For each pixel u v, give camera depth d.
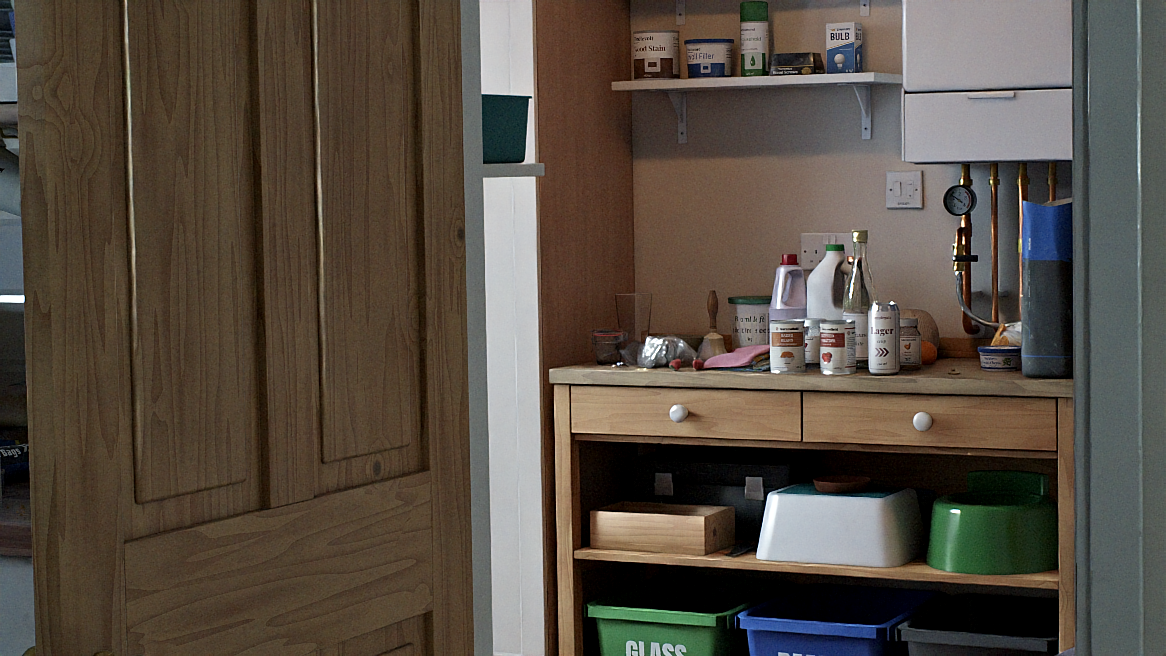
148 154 2.504
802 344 5.042
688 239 5.648
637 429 5.181
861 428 4.949
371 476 2.924
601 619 5.289
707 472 5.400
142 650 2.497
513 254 5.297
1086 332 2.751
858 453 5.466
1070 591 4.773
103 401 2.433
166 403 2.537
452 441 3.079
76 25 2.387
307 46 2.785
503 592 5.366
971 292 5.278
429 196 3.019
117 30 2.465
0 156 3.184
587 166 5.480
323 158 2.806
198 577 2.585
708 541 5.188
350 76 2.857
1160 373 2.716
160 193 2.523
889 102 5.403
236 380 2.652
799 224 5.520
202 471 2.597
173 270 2.545
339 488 2.859
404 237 2.974
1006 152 4.982
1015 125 4.969
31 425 2.378
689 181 5.637
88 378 2.411
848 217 5.465
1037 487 5.062
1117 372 2.724
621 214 5.645
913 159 5.074
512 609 5.358
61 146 2.369
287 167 2.730
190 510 2.590
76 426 2.395
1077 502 2.769
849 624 5.018
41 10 2.339
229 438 2.642
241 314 2.660
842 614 5.477
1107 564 2.743
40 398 2.371
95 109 2.416
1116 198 2.711
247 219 2.680
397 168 2.957
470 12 3.191
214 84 2.608
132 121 2.479
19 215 3.178
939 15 5.027
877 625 5.002
